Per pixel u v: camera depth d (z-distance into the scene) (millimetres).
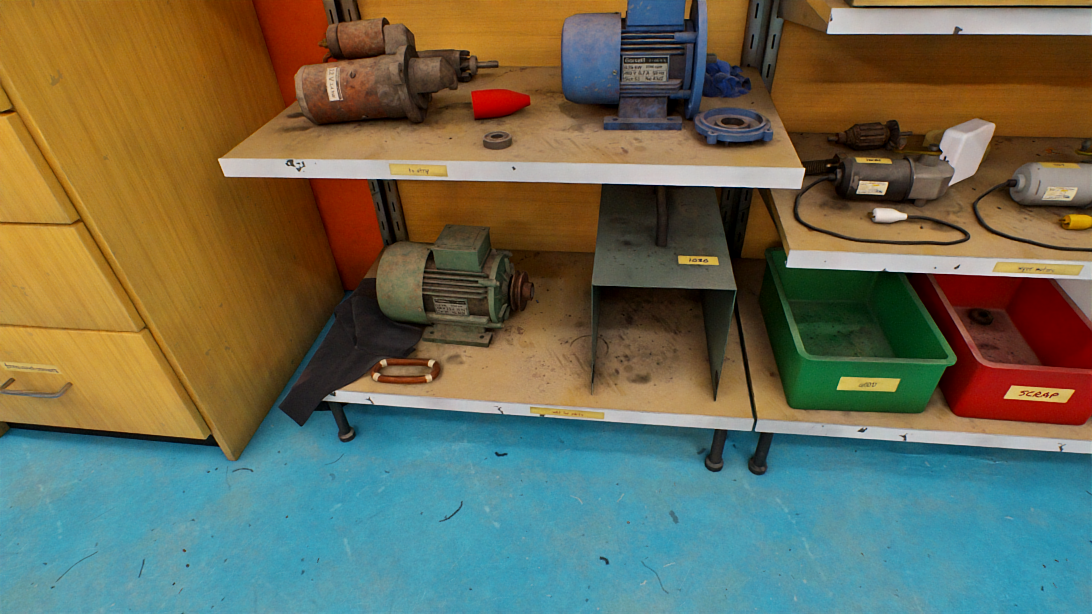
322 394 1043
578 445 1159
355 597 939
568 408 995
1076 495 1024
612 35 794
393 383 1050
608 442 1162
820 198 923
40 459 1181
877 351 1063
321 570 976
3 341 987
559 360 1085
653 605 911
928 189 866
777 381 1022
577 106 938
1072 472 1061
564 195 1299
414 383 1046
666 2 767
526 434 1185
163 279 953
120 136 858
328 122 908
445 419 1225
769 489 1063
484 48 1124
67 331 949
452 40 1122
